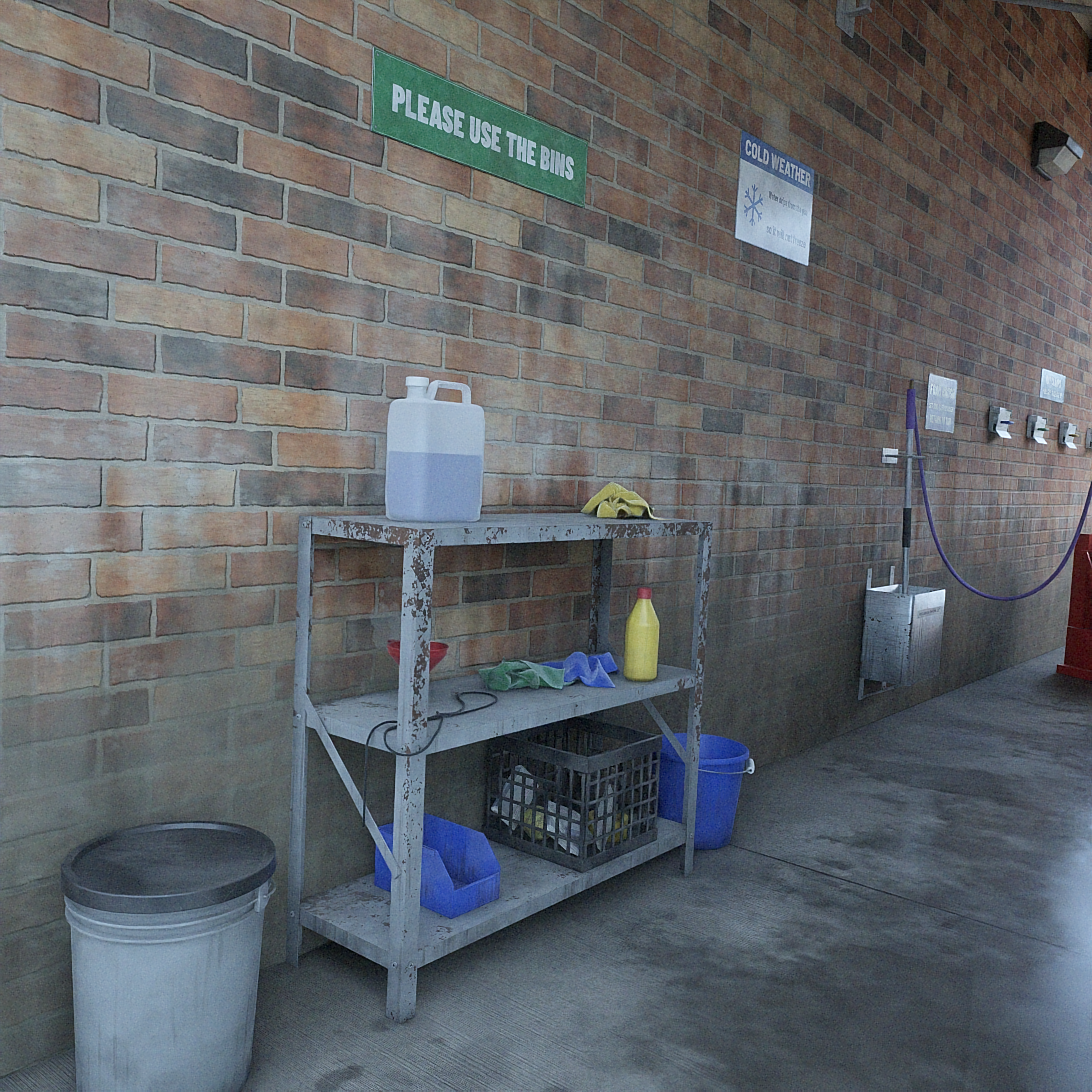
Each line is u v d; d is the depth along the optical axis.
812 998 2.070
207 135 1.829
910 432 4.235
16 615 1.649
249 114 1.889
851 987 2.123
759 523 3.500
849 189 3.799
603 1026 1.928
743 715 3.530
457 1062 1.793
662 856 2.779
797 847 2.896
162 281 1.787
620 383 2.826
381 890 2.189
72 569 1.710
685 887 2.582
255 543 1.975
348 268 2.088
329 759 2.159
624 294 2.805
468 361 2.371
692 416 3.120
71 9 1.636
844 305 3.854
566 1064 1.802
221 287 1.874
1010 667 5.913
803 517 3.750
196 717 1.910
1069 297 6.167
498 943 2.236
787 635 3.732
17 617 1.650
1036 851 2.965
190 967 1.571
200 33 1.804
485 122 2.343
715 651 3.347
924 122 4.272
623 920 2.378
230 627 1.949
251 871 1.629
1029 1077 1.839
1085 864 2.883
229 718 1.965
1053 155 5.323
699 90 2.995
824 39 3.547
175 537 1.847
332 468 2.100
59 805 1.729
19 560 1.645
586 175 2.638
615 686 2.410
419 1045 1.839
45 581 1.679
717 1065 1.822
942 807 3.317
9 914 1.683
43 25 1.607
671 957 2.211
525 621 2.606
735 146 3.172
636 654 2.468
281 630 2.039
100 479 1.733
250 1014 1.690
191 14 1.788
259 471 1.968
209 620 1.913
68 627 1.714
